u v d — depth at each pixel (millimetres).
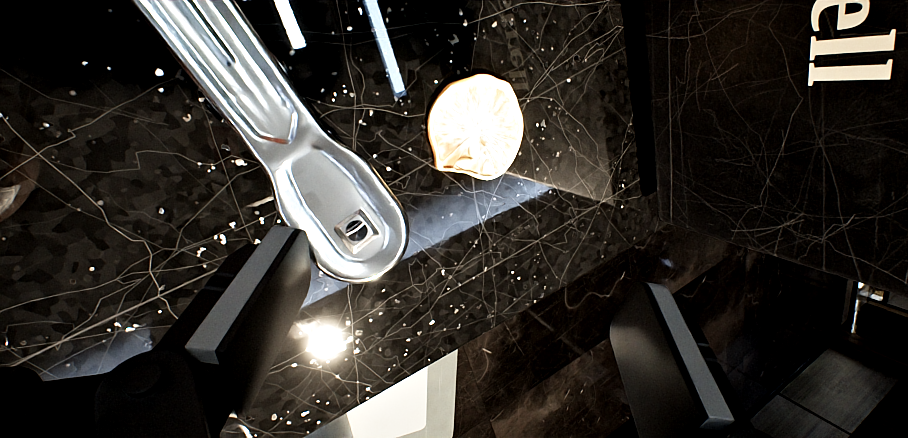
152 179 136
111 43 123
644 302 97
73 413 58
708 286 1519
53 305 133
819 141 149
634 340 98
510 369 1160
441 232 192
